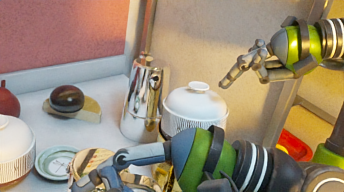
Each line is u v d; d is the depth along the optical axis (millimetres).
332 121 945
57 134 804
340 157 548
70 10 894
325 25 526
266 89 722
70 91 828
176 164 374
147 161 380
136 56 1110
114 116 897
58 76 953
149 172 750
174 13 899
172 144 379
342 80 931
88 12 927
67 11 891
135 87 777
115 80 1049
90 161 491
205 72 852
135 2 1009
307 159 983
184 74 914
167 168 628
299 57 539
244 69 582
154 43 990
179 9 882
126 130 827
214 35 806
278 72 581
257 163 370
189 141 373
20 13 823
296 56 539
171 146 379
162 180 622
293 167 367
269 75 582
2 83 827
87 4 915
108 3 950
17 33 841
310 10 617
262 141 737
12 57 862
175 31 910
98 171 378
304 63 531
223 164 367
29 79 906
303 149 1031
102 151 514
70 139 797
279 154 379
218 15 785
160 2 935
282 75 580
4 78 864
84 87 988
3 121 625
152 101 783
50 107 859
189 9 854
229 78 602
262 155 377
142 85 767
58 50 928
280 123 696
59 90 826
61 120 849
